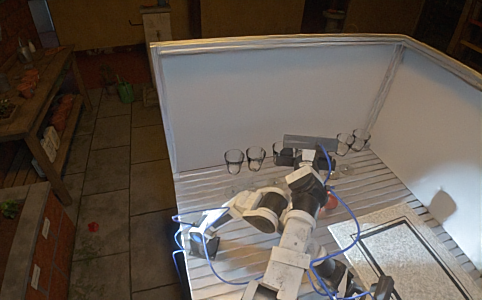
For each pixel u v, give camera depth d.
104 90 3.454
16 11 2.323
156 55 0.775
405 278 0.803
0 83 1.744
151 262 1.702
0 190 1.463
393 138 1.156
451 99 0.854
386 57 1.043
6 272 1.091
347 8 5.245
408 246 0.893
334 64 0.999
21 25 2.438
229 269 0.827
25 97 1.712
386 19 5.549
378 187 1.116
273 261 0.403
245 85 0.954
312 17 6.996
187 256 0.854
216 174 1.143
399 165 1.145
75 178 2.236
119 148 2.561
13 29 2.268
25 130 1.471
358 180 1.156
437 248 0.885
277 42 0.853
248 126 1.085
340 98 1.124
